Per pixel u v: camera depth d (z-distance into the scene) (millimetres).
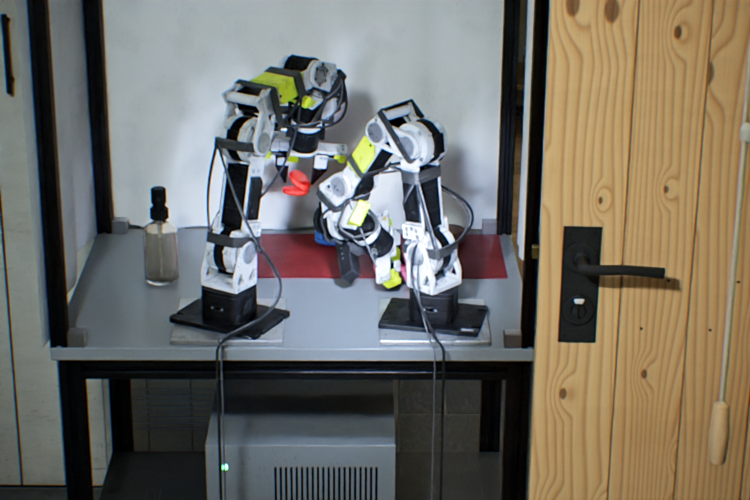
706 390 2649
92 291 3213
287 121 3180
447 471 3589
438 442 4216
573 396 2660
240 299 3016
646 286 2589
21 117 3644
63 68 3128
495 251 3424
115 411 3626
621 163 2519
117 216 3543
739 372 2636
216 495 3230
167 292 3212
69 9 3268
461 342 2992
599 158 2517
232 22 3393
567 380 2650
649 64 2464
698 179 2525
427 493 3500
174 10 3381
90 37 3352
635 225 2554
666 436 2680
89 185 3441
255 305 3068
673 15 2436
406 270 3256
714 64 2460
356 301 3180
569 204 2545
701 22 2439
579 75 2472
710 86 2472
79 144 3375
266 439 3215
